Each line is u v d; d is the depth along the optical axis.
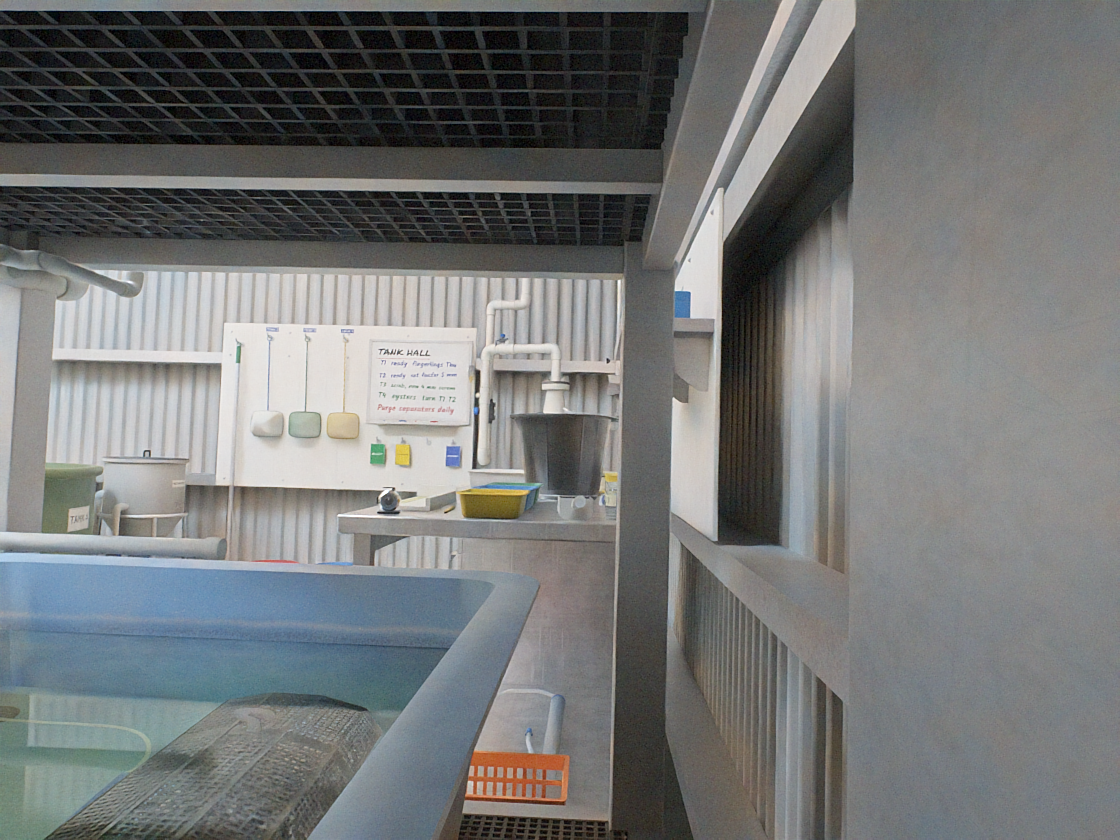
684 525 2.160
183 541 1.119
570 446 2.335
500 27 0.666
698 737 2.303
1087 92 0.070
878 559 0.117
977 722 0.086
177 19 0.671
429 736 0.530
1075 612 0.069
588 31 0.700
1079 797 0.068
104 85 0.800
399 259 1.367
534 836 1.238
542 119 0.854
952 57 0.097
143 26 0.682
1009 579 0.080
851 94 1.153
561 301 4.716
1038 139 0.077
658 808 1.266
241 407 4.583
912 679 0.104
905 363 0.109
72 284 1.469
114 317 4.818
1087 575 0.068
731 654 2.233
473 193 1.111
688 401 2.048
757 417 1.933
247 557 4.697
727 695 2.242
